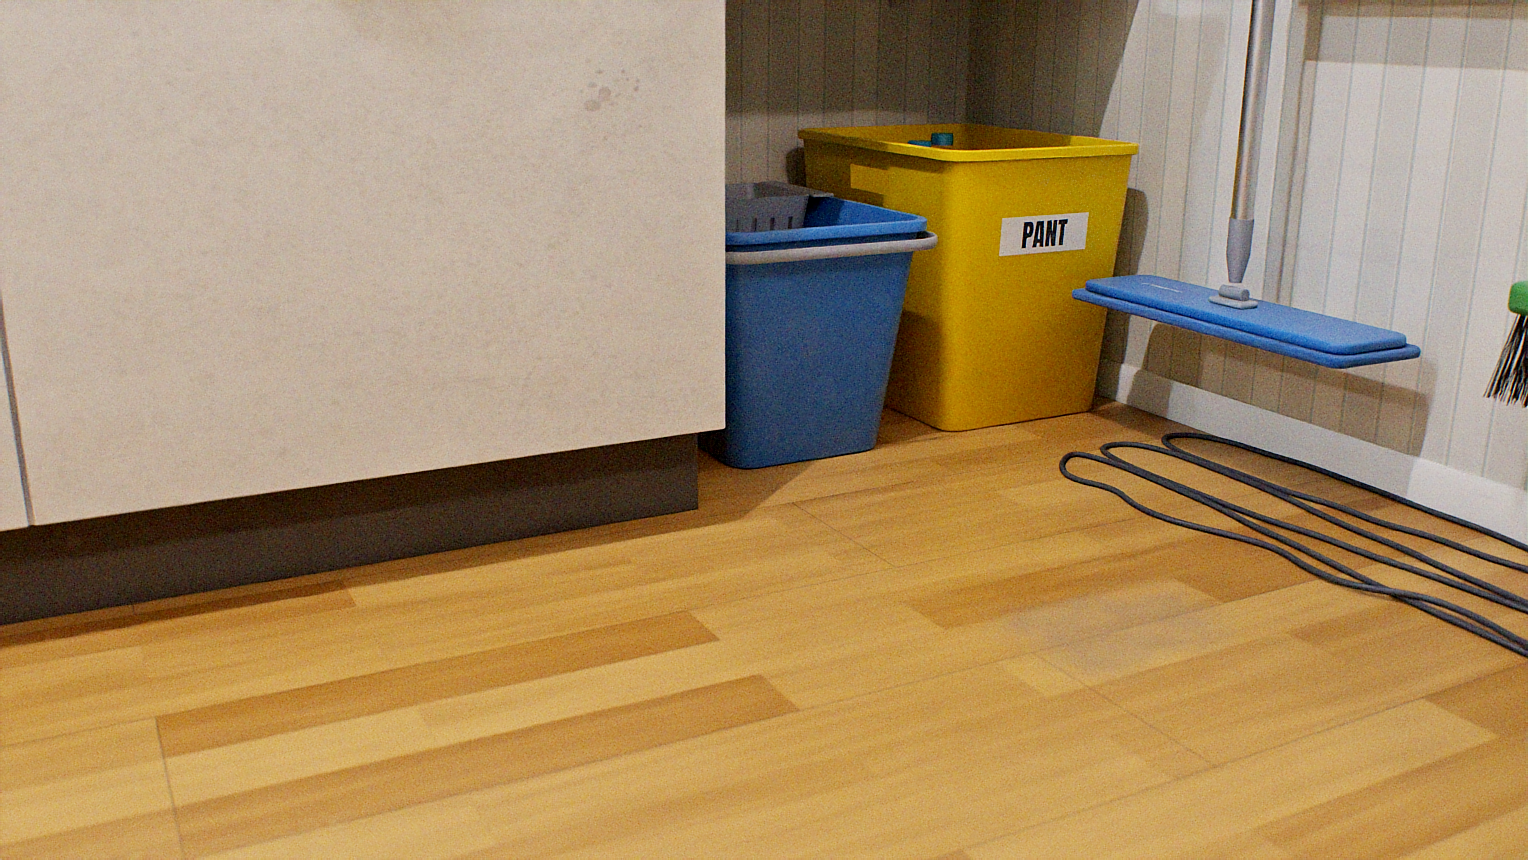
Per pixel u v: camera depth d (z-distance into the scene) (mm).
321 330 1113
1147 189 1723
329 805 868
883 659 1075
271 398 1108
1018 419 1708
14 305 1003
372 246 1115
